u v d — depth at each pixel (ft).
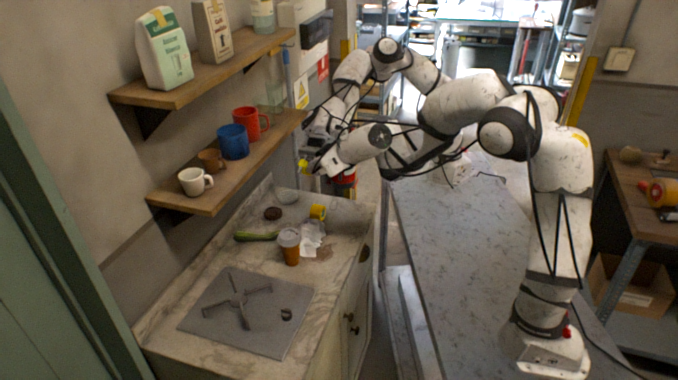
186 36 3.632
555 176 2.616
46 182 2.588
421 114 3.179
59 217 2.713
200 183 3.401
